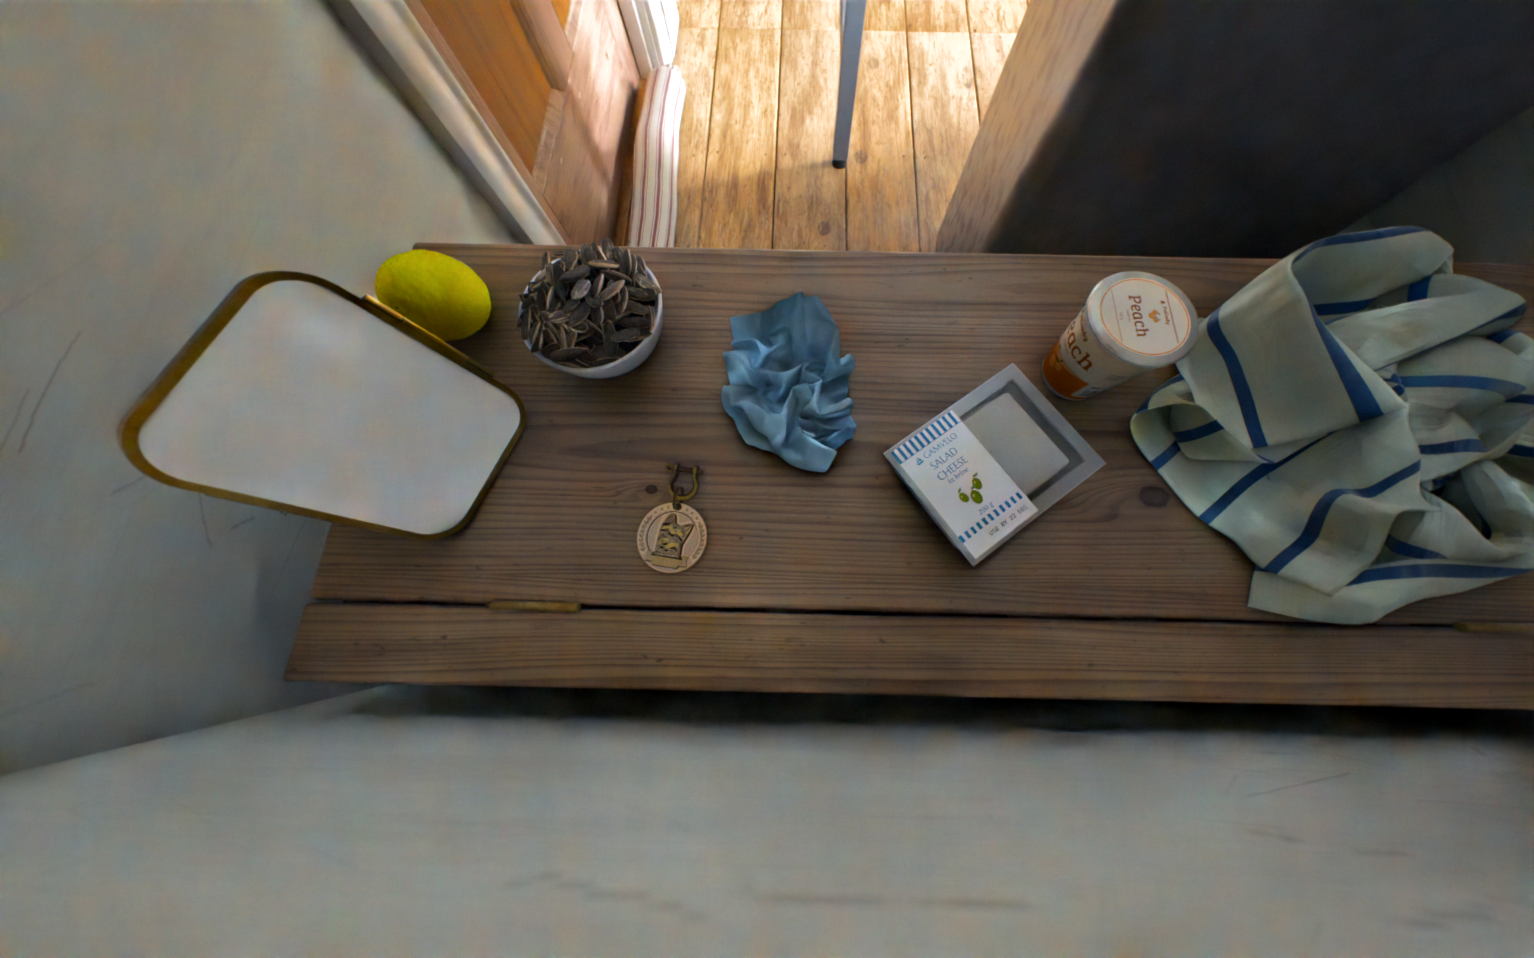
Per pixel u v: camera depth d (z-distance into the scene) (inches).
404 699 13.09
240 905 4.75
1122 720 12.55
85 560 8.50
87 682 8.55
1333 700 10.57
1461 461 10.11
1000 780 8.35
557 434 12.28
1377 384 9.93
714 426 12.35
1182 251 19.33
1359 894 5.33
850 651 10.83
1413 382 10.56
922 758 9.36
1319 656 10.83
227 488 7.77
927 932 4.59
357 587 11.20
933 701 14.25
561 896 5.00
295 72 11.81
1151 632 10.96
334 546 11.46
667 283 13.56
